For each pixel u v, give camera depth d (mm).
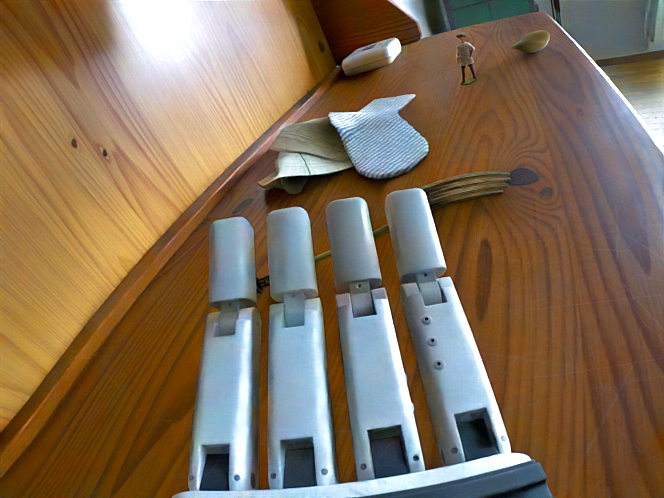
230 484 66
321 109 515
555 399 110
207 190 430
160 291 279
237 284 102
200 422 77
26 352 237
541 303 141
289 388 81
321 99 567
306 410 77
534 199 192
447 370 80
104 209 316
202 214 356
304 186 323
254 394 88
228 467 71
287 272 103
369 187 275
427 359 83
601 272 139
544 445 100
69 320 276
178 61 396
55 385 212
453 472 57
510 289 154
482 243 183
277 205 314
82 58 287
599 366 110
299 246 106
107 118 317
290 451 74
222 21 460
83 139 295
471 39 544
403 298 104
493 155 243
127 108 337
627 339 112
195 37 418
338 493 56
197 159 425
